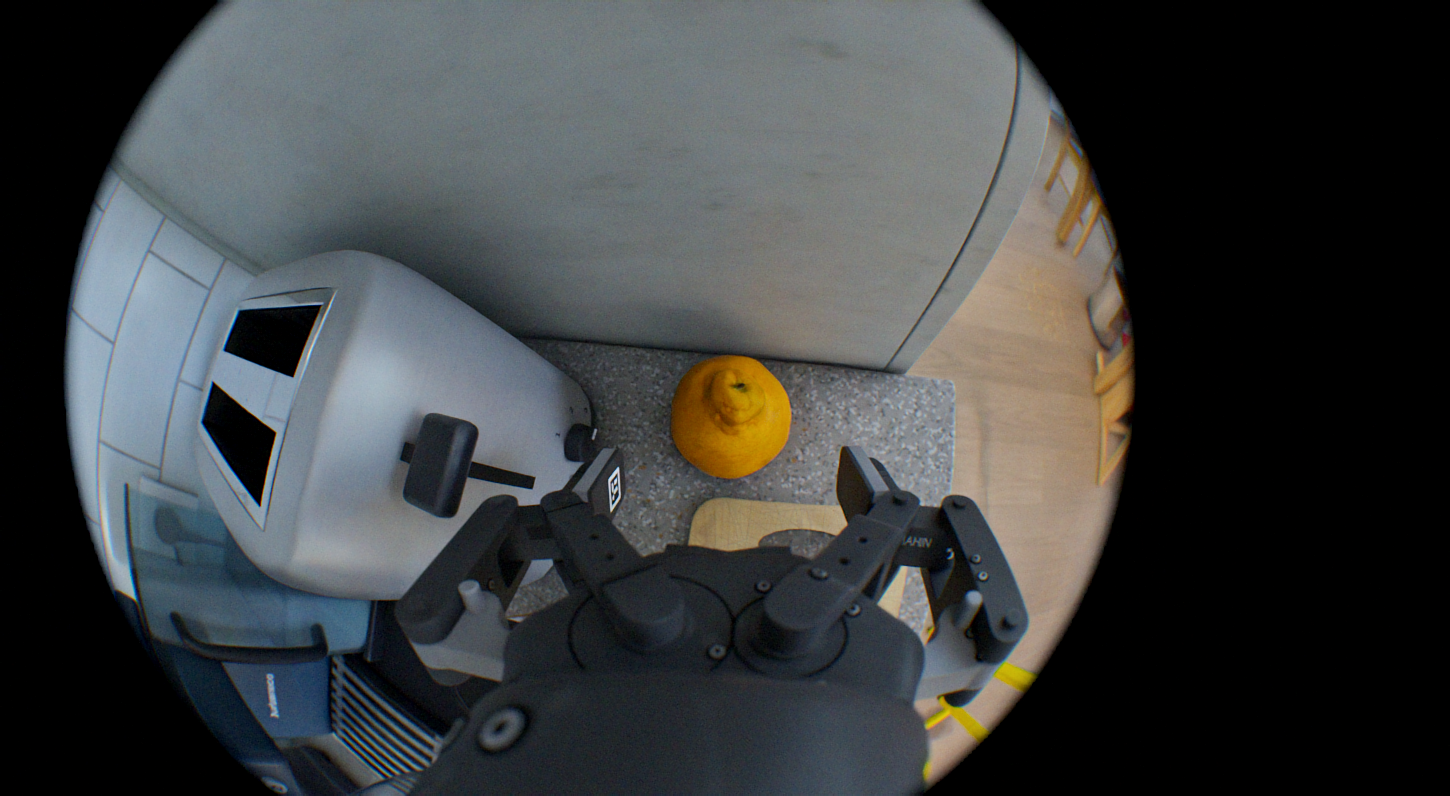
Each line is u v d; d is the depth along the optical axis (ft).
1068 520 1.633
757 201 0.425
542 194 0.514
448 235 0.669
